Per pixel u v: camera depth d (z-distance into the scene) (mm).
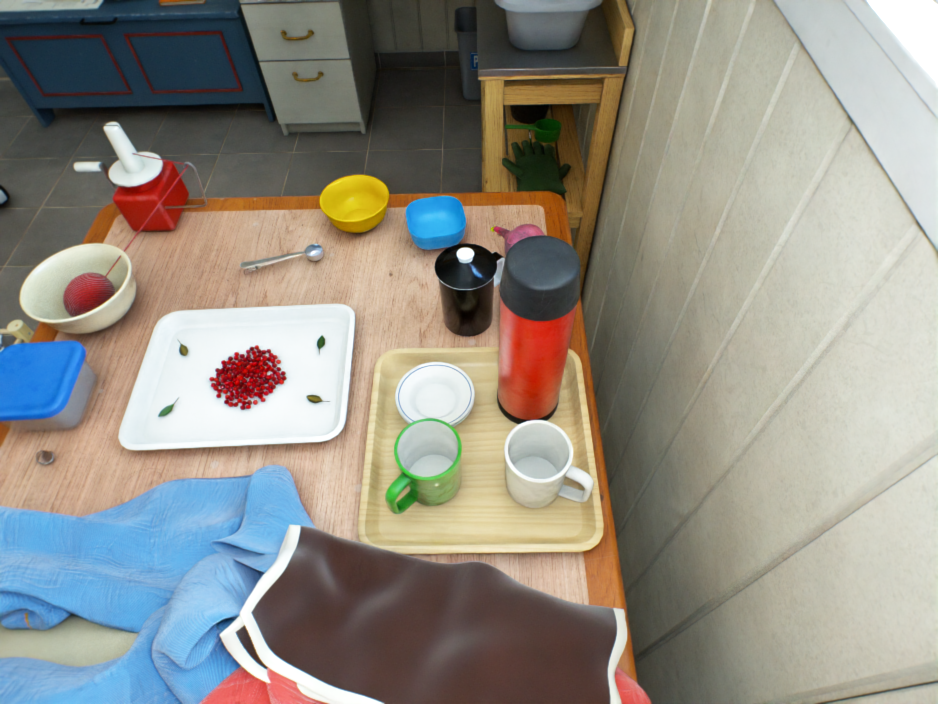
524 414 788
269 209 1089
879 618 425
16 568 615
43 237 2099
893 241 404
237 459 795
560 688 525
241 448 805
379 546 702
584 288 1593
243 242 1038
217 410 838
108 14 2101
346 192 1067
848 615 461
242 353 895
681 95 818
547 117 1603
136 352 903
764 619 600
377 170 2281
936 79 344
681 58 813
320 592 600
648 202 983
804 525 523
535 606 582
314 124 2405
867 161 429
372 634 576
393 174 2265
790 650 550
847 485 460
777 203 560
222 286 979
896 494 405
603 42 1143
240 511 724
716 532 720
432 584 630
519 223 1053
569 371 858
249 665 537
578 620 573
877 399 423
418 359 871
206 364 885
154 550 699
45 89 2358
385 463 785
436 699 517
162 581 663
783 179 548
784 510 557
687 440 817
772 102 569
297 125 2408
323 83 2219
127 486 776
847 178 453
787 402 556
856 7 412
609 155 1265
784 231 549
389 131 2427
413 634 581
